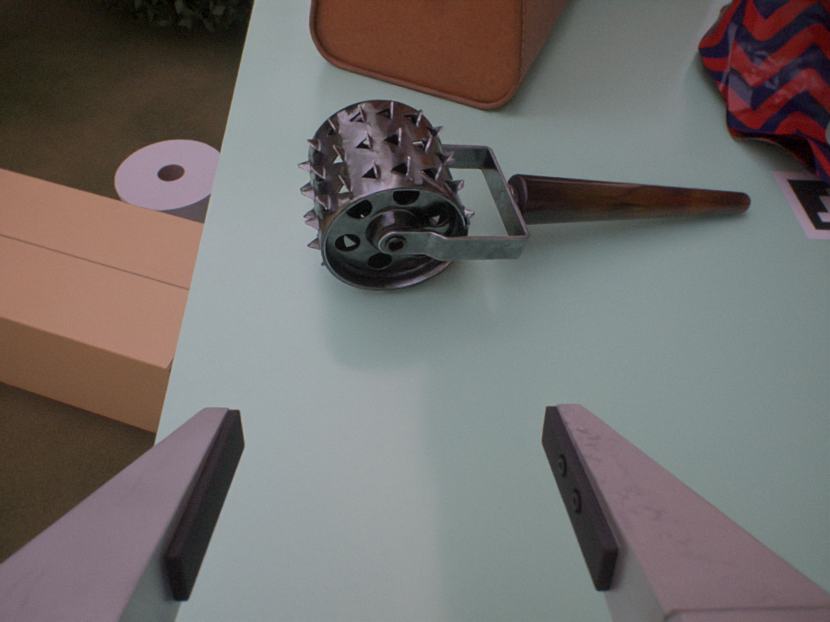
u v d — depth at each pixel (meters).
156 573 0.070
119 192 1.302
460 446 0.225
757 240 0.302
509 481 0.217
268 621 0.186
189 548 0.076
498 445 0.226
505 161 0.331
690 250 0.295
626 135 0.351
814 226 0.310
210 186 1.329
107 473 1.015
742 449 0.230
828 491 0.221
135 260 0.919
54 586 0.064
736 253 0.295
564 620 0.190
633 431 0.232
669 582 0.066
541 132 0.349
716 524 0.075
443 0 0.327
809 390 0.248
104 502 0.077
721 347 0.259
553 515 0.210
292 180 0.312
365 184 0.216
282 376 0.239
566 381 0.245
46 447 1.037
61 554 0.069
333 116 0.246
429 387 0.240
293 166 0.319
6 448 1.033
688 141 0.351
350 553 0.199
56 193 1.000
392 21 0.346
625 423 0.234
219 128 1.610
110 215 0.975
